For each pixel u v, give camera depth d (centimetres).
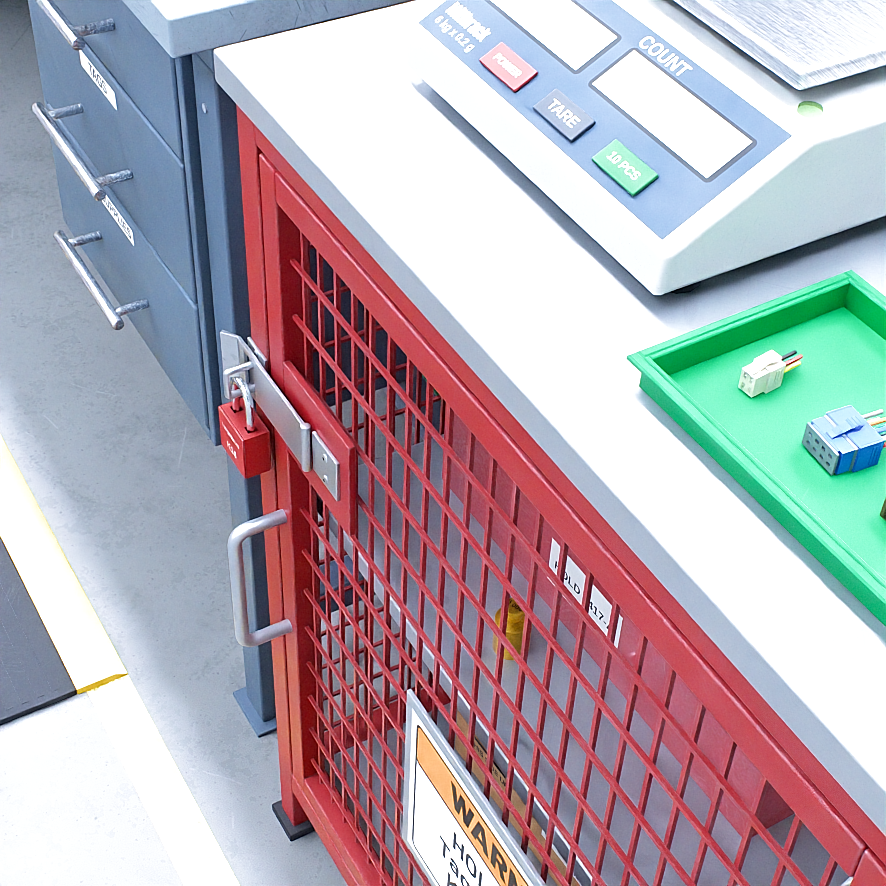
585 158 84.2
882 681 64.0
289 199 99.9
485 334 79.9
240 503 147.4
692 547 69.3
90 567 186.3
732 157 80.2
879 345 79.7
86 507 193.6
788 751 67.6
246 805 162.6
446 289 82.5
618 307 81.9
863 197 84.3
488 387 80.2
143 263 146.0
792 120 80.2
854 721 62.5
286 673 141.7
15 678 172.4
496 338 79.7
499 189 89.7
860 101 81.8
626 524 71.8
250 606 157.2
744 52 85.3
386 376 97.6
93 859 157.2
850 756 61.6
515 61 89.8
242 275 127.5
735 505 71.3
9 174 247.2
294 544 125.9
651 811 105.6
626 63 86.6
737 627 66.1
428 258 84.5
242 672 175.5
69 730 168.8
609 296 82.6
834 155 80.6
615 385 77.3
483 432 85.0
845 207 84.0
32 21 154.1
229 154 119.1
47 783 163.7
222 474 198.8
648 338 80.1
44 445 201.6
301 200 98.5
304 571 128.8
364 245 88.7
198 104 119.3
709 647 70.7
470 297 82.1
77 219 164.4
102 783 163.9
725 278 84.2
